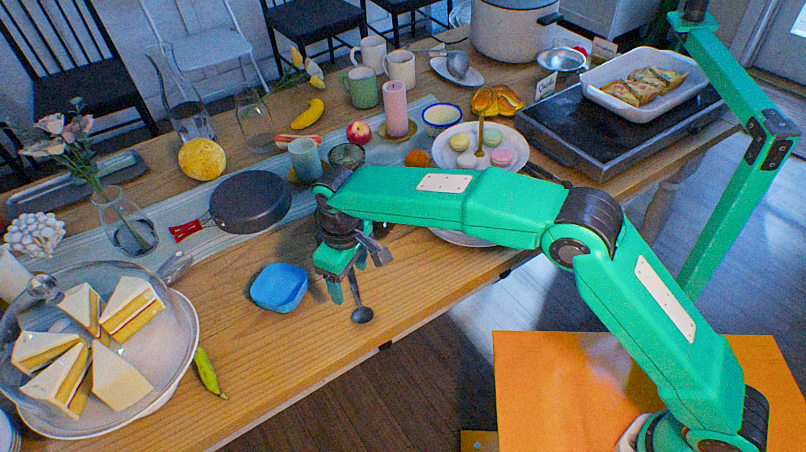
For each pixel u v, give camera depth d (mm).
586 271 502
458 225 562
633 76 1281
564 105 1269
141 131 2792
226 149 1337
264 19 2861
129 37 2537
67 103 2147
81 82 2270
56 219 1183
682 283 771
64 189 1254
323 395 1641
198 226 1102
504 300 1857
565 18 3161
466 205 528
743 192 617
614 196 1123
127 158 1288
